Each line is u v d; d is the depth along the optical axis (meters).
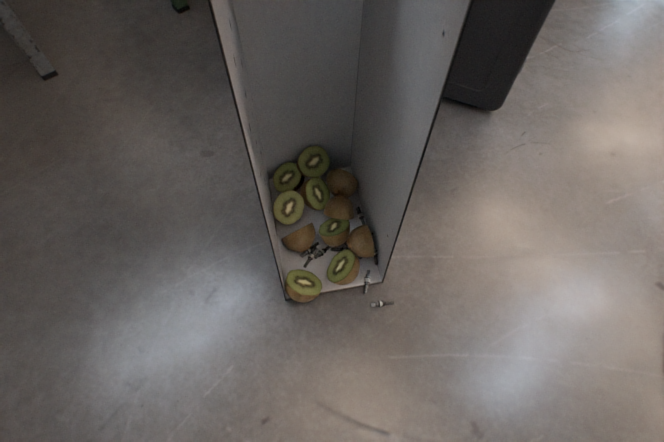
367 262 0.703
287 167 0.746
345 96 0.642
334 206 0.695
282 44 0.542
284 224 0.737
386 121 0.503
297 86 0.607
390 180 0.529
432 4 0.321
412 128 0.414
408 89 0.407
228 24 0.349
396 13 0.405
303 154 0.710
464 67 0.801
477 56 0.772
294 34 0.532
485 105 0.850
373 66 0.520
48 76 0.904
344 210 0.695
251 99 0.585
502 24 0.706
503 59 0.754
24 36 0.828
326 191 0.744
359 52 0.576
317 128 0.692
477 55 0.770
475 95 0.840
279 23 0.515
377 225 0.650
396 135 0.471
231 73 0.294
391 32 0.429
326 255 0.709
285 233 0.728
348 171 0.797
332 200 0.704
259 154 0.553
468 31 0.740
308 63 0.576
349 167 0.802
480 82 0.813
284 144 0.710
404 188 0.474
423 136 0.387
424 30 0.344
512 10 0.681
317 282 0.658
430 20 0.329
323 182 0.740
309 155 0.714
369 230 0.661
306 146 0.726
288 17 0.511
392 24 0.422
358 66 0.597
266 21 0.509
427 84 0.357
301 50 0.555
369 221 0.708
